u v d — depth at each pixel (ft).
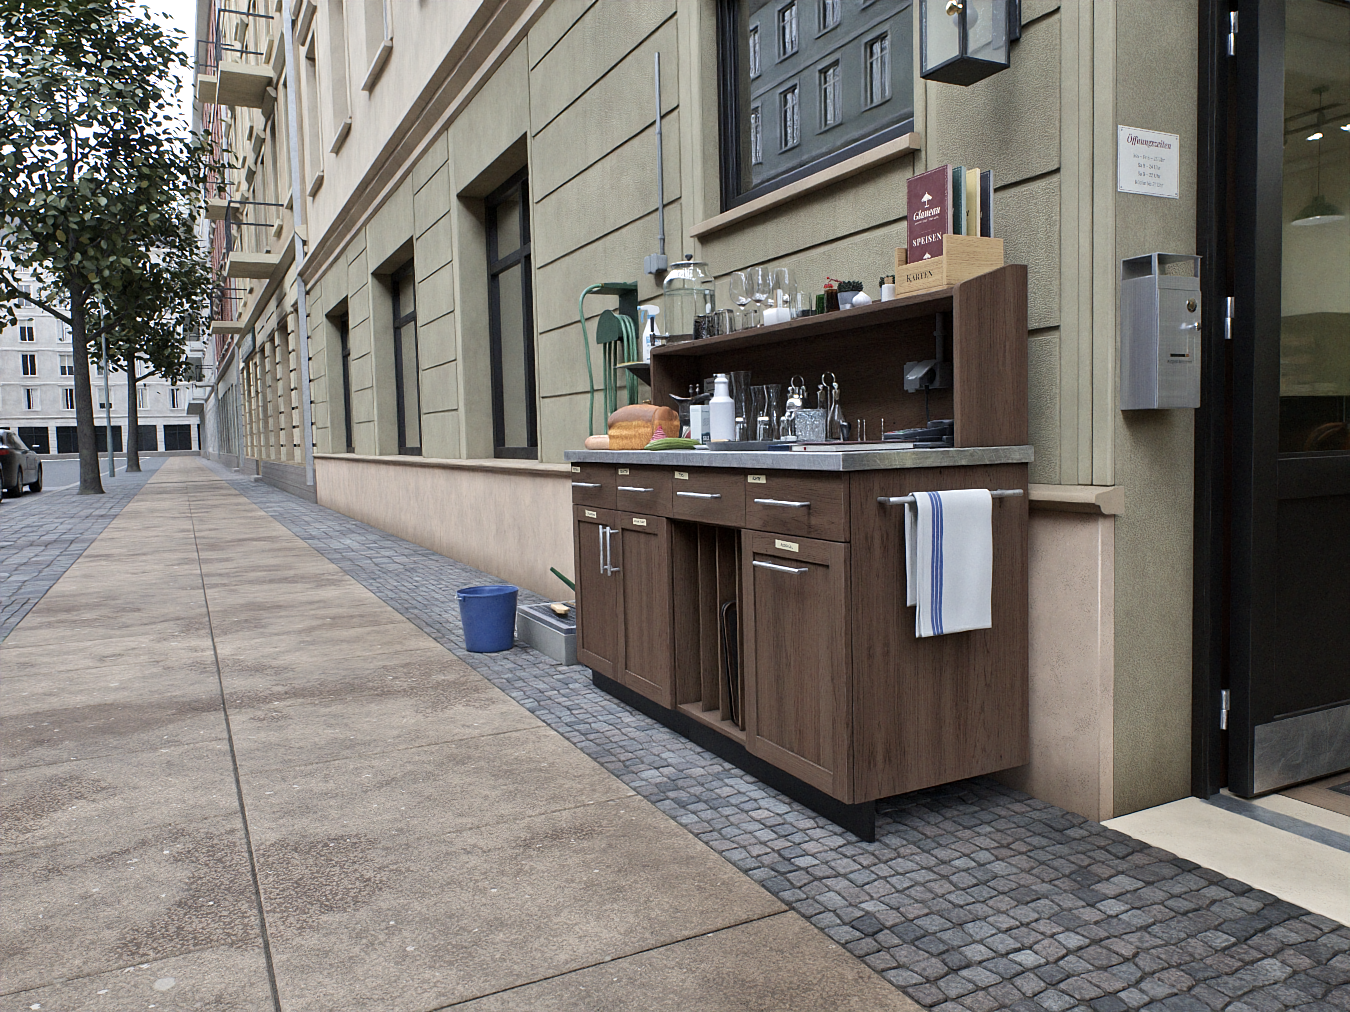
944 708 7.708
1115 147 7.466
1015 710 8.048
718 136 13.240
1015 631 8.006
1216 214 7.859
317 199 46.968
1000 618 7.926
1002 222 8.432
